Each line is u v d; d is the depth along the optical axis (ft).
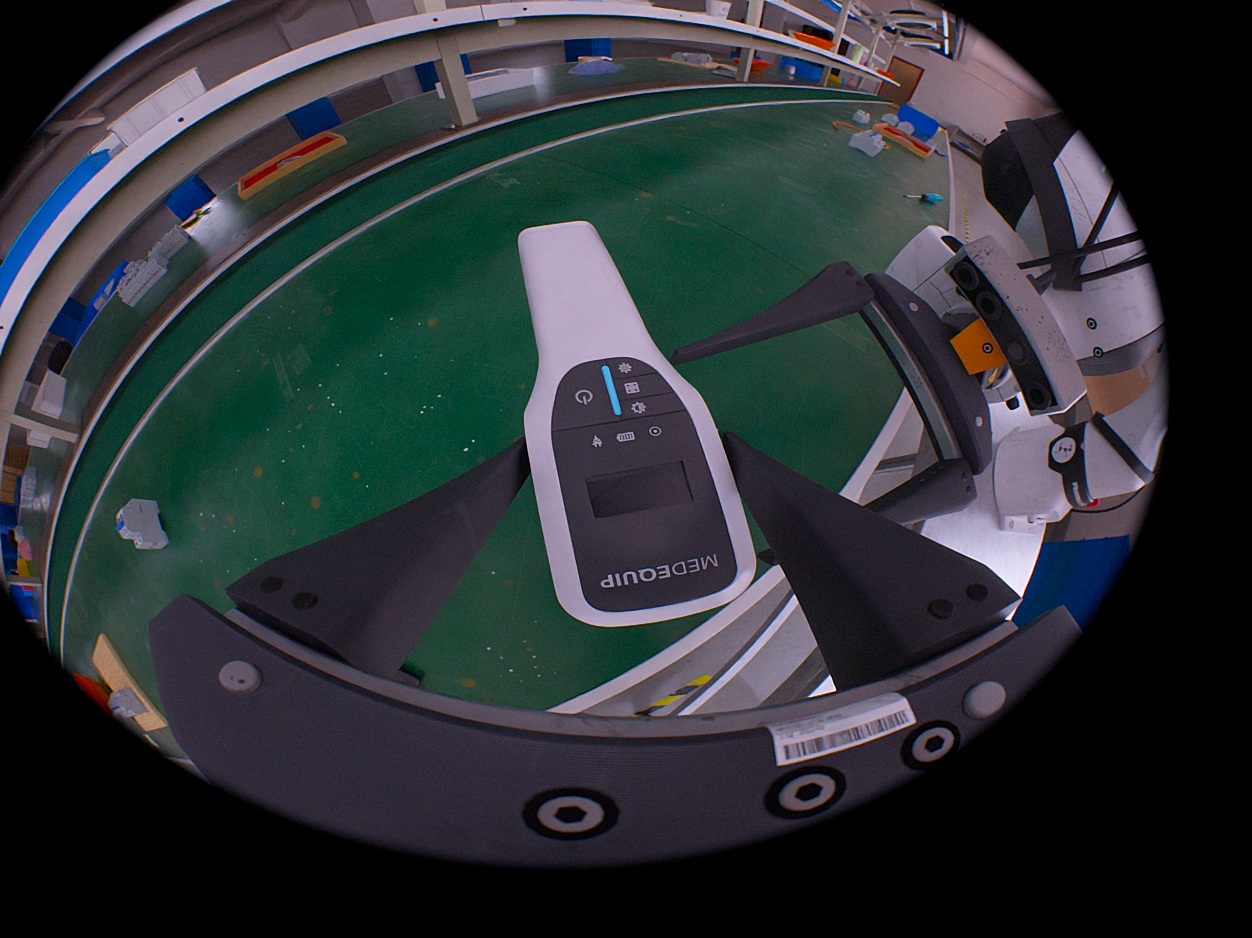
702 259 1.173
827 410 0.907
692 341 1.034
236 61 6.318
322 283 1.276
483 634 0.715
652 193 1.364
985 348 0.264
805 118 2.068
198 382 1.133
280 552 0.821
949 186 1.660
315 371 1.089
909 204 1.401
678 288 1.120
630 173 1.450
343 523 0.865
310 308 1.220
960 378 0.322
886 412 0.880
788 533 0.202
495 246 1.260
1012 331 0.201
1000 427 0.759
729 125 1.801
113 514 0.848
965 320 0.335
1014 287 0.183
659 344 1.036
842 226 1.258
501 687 0.629
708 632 0.670
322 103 6.500
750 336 0.451
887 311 0.419
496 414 0.980
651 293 1.117
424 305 1.162
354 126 2.423
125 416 1.111
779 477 0.253
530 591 0.769
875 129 2.171
